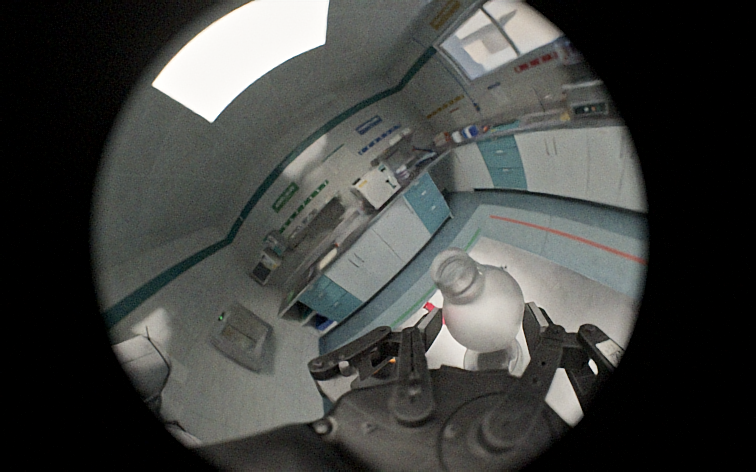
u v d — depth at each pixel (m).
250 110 0.700
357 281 1.749
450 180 2.237
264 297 1.635
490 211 1.452
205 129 0.412
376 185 1.550
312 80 0.910
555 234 0.566
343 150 1.877
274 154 1.605
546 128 0.328
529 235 0.839
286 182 1.774
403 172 1.876
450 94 1.237
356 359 0.057
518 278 0.259
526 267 0.253
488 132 1.012
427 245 1.982
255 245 1.839
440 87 1.235
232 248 1.656
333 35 0.380
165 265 0.405
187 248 0.799
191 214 0.815
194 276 0.751
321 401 0.831
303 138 1.666
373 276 1.793
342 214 2.123
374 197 1.580
